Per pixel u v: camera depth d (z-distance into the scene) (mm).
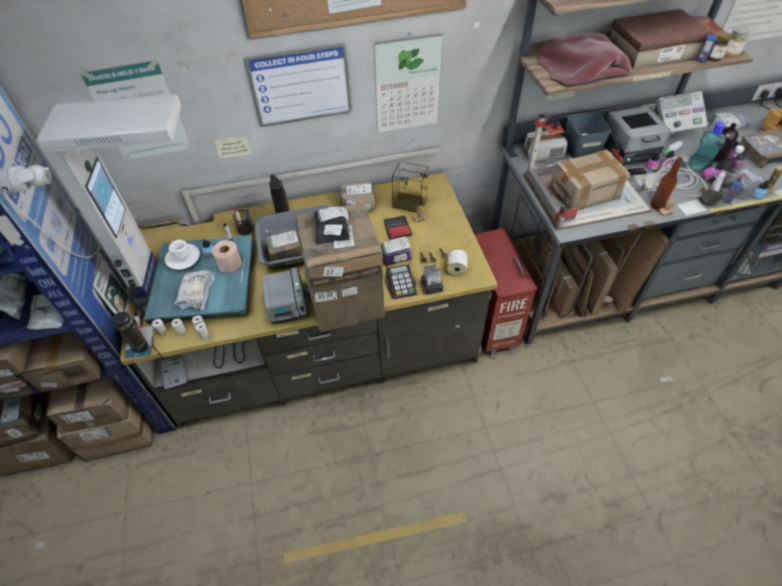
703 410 2810
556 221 2437
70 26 1998
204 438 2809
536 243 3391
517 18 2369
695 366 2972
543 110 2779
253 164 2633
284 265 2513
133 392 2510
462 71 2505
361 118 2574
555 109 2791
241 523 2539
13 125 1783
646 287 2919
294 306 2264
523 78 2526
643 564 2372
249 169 2649
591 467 2646
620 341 3089
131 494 2640
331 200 2806
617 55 2235
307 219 2126
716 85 2910
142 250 2370
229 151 2547
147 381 2475
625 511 2513
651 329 3132
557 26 2440
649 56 2305
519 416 2826
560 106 2784
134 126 1765
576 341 3099
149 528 2538
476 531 2481
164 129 1751
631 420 2790
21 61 2050
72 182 1876
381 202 2784
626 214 2483
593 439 2734
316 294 2091
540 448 2715
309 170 2716
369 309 2247
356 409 2882
